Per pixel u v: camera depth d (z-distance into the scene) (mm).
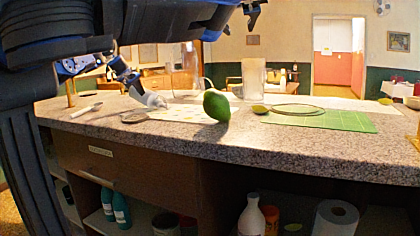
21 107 269
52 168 992
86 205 961
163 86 3559
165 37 266
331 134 472
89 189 977
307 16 4638
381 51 4110
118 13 206
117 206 855
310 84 5049
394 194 782
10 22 143
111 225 917
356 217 489
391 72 4017
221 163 647
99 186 1031
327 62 8842
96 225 909
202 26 308
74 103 1056
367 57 4293
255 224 590
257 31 5249
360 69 5778
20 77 231
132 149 589
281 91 2435
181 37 279
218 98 538
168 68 3756
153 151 555
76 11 174
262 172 1038
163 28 252
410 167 300
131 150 592
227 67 5850
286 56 5120
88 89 2855
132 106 873
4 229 1324
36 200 296
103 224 920
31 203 294
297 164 392
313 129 512
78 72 558
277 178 1013
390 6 3725
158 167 562
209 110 546
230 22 5472
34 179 294
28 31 149
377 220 737
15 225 1397
